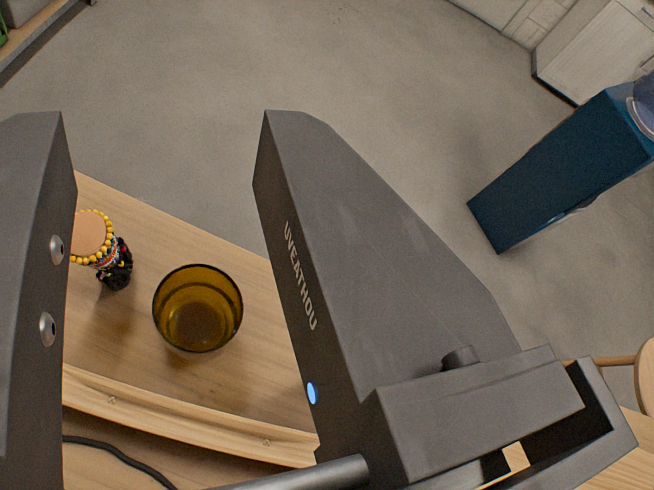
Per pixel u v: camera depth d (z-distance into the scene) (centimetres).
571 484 5.5
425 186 177.3
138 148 141.0
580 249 197.8
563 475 5.6
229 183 147.8
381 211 8.5
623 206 228.1
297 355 8.5
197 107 155.6
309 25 194.7
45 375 5.9
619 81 217.6
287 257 8.6
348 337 6.4
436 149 188.3
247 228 143.5
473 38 239.9
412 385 5.4
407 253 7.9
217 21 176.8
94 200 41.7
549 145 135.9
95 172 132.3
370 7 217.3
